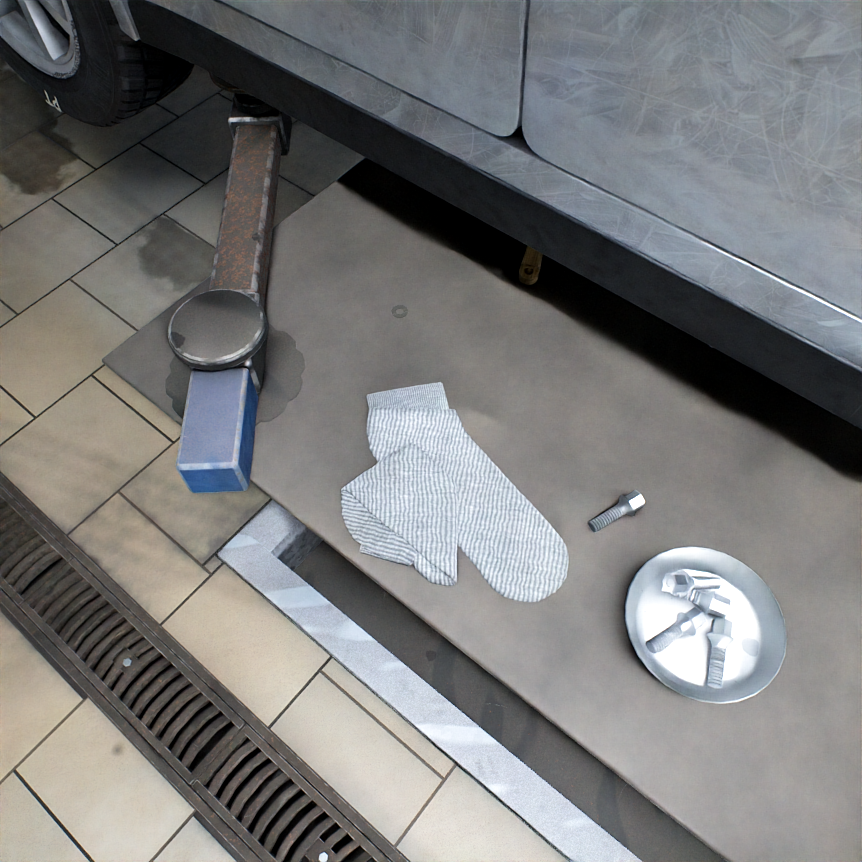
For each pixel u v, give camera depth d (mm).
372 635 1497
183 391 885
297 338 929
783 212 565
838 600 747
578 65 588
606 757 670
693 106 548
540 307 954
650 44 536
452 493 794
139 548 1438
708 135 559
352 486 793
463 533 783
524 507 798
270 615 1366
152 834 1177
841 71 467
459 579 761
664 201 633
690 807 648
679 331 932
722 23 494
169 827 1182
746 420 862
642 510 801
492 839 1172
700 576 722
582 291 969
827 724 684
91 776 1222
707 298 680
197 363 796
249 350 805
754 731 681
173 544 1442
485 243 1016
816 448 841
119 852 1164
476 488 811
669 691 701
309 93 856
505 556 768
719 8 489
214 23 883
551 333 932
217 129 2120
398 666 1317
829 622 735
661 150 598
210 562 1422
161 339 930
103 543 1444
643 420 862
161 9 929
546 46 595
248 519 1469
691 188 605
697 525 791
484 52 643
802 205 550
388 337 929
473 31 633
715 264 647
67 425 1589
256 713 1275
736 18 486
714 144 561
